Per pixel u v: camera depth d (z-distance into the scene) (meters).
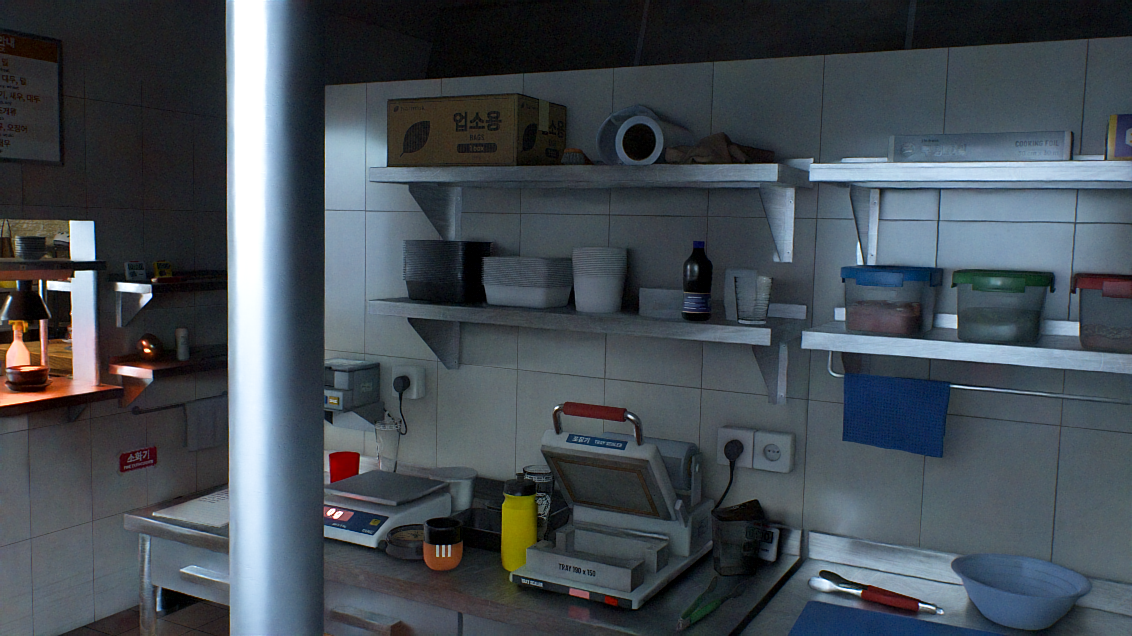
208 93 4.135
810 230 2.149
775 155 2.175
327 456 2.828
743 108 2.202
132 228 3.850
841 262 2.122
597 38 4.195
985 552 2.024
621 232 2.364
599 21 4.214
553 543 2.236
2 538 3.462
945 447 2.047
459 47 4.531
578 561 1.908
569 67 4.220
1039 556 1.976
